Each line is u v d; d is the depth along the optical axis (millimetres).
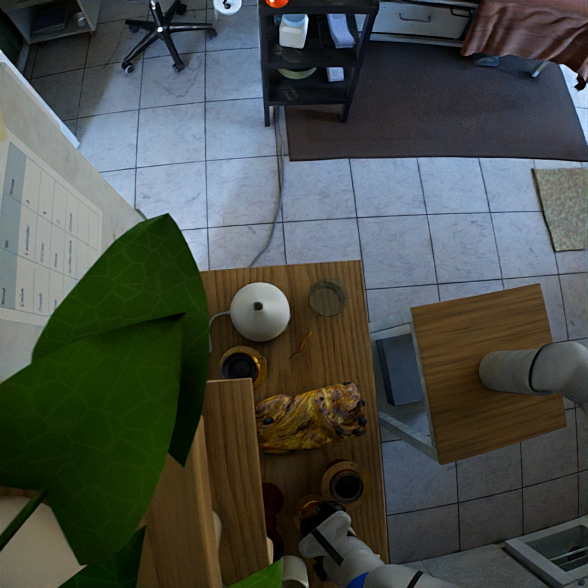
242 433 444
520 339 903
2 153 258
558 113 1960
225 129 1828
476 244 1807
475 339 897
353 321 860
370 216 1798
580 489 1648
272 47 1407
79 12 1766
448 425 863
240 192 1782
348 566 488
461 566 1365
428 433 1660
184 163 1791
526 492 1636
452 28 1661
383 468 1627
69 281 366
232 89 1866
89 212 419
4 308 259
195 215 1754
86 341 74
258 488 435
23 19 1678
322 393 709
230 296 854
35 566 96
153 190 1762
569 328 1770
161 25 1741
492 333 901
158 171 1778
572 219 1857
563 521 1619
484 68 1972
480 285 1776
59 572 104
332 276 873
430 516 1602
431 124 1886
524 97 1958
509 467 1652
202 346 86
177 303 93
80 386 72
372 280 1751
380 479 810
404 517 1596
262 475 799
